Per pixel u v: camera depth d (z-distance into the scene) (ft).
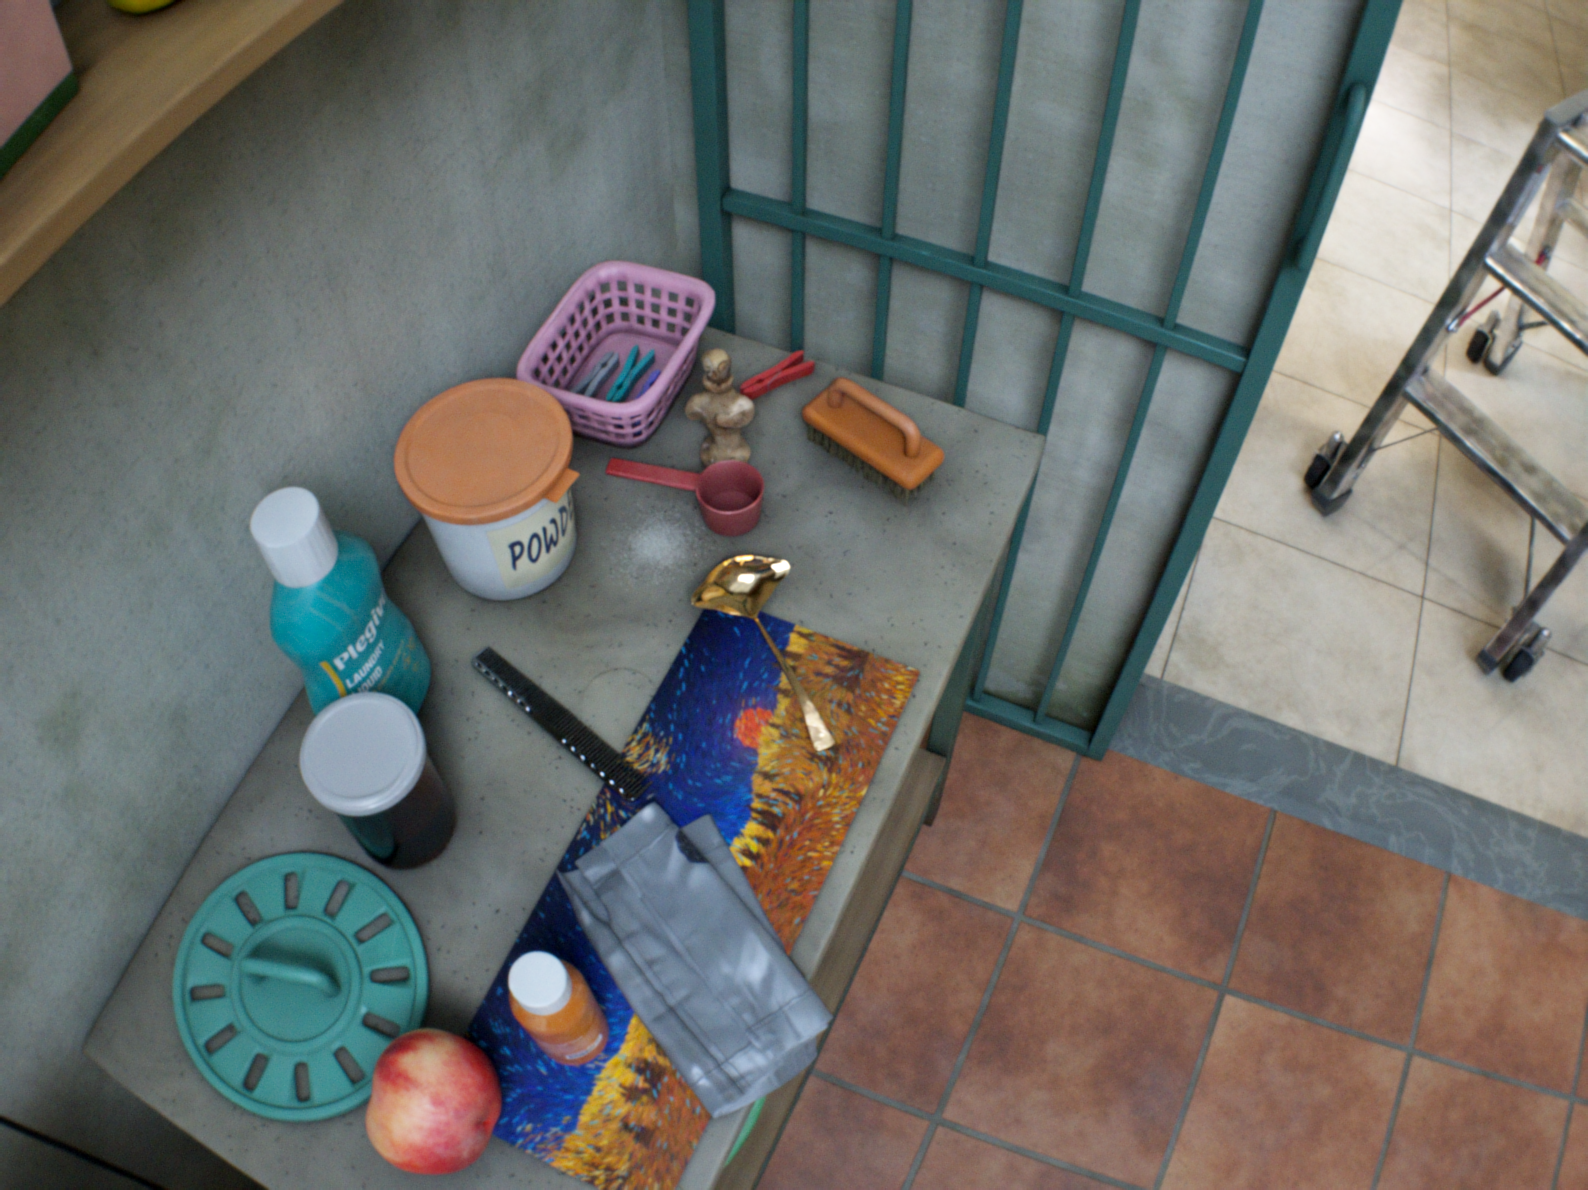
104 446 2.074
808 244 4.079
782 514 3.297
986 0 3.069
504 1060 2.455
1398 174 8.488
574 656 3.039
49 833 2.205
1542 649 5.720
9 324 1.730
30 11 1.184
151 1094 2.342
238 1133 2.316
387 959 2.566
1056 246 3.660
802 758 2.886
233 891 2.632
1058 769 5.644
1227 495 6.583
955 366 4.255
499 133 2.993
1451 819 5.459
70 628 2.128
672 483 3.204
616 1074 2.451
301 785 2.812
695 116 3.618
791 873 2.724
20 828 2.110
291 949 2.558
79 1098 2.466
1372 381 7.146
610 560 3.203
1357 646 6.043
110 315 1.968
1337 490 6.265
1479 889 5.261
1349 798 5.533
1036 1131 4.692
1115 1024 4.953
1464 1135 4.573
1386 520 6.520
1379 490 6.643
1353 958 5.092
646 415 3.288
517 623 3.089
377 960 2.563
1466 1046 4.818
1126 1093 4.778
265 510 2.313
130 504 2.201
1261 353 3.445
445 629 3.074
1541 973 4.995
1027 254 3.733
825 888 2.715
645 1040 2.496
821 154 3.745
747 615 3.093
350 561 2.485
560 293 3.655
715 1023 2.507
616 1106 2.410
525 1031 2.495
